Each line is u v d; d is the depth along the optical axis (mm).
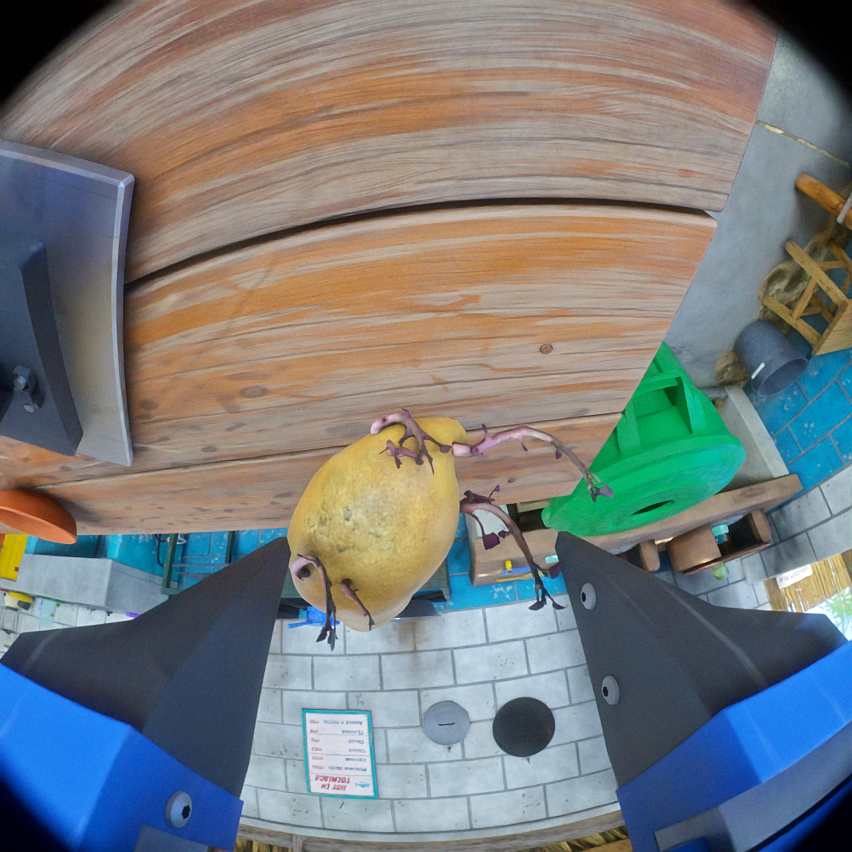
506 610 1812
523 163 87
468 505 108
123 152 63
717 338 1308
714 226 101
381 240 108
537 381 180
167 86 52
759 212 766
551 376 178
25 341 83
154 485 241
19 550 1541
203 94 57
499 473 273
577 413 210
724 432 678
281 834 1284
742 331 1265
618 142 79
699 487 745
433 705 1574
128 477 227
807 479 1232
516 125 77
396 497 86
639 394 684
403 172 88
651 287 129
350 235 105
